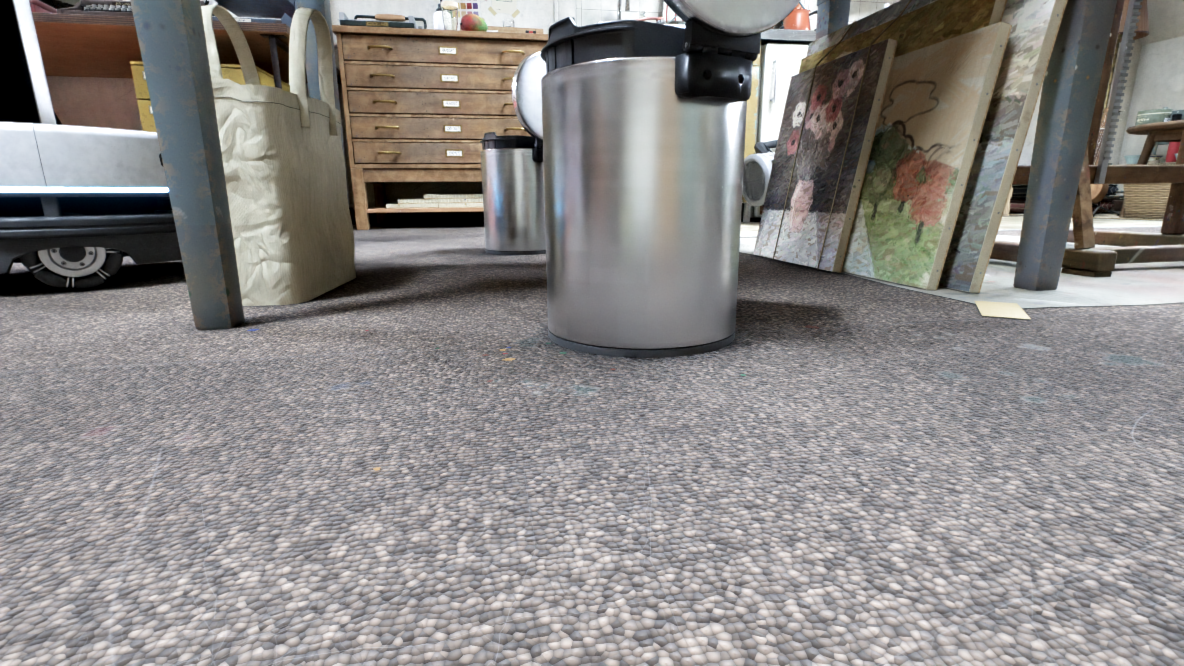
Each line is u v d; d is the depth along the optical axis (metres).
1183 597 0.218
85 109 2.787
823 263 1.109
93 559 0.246
